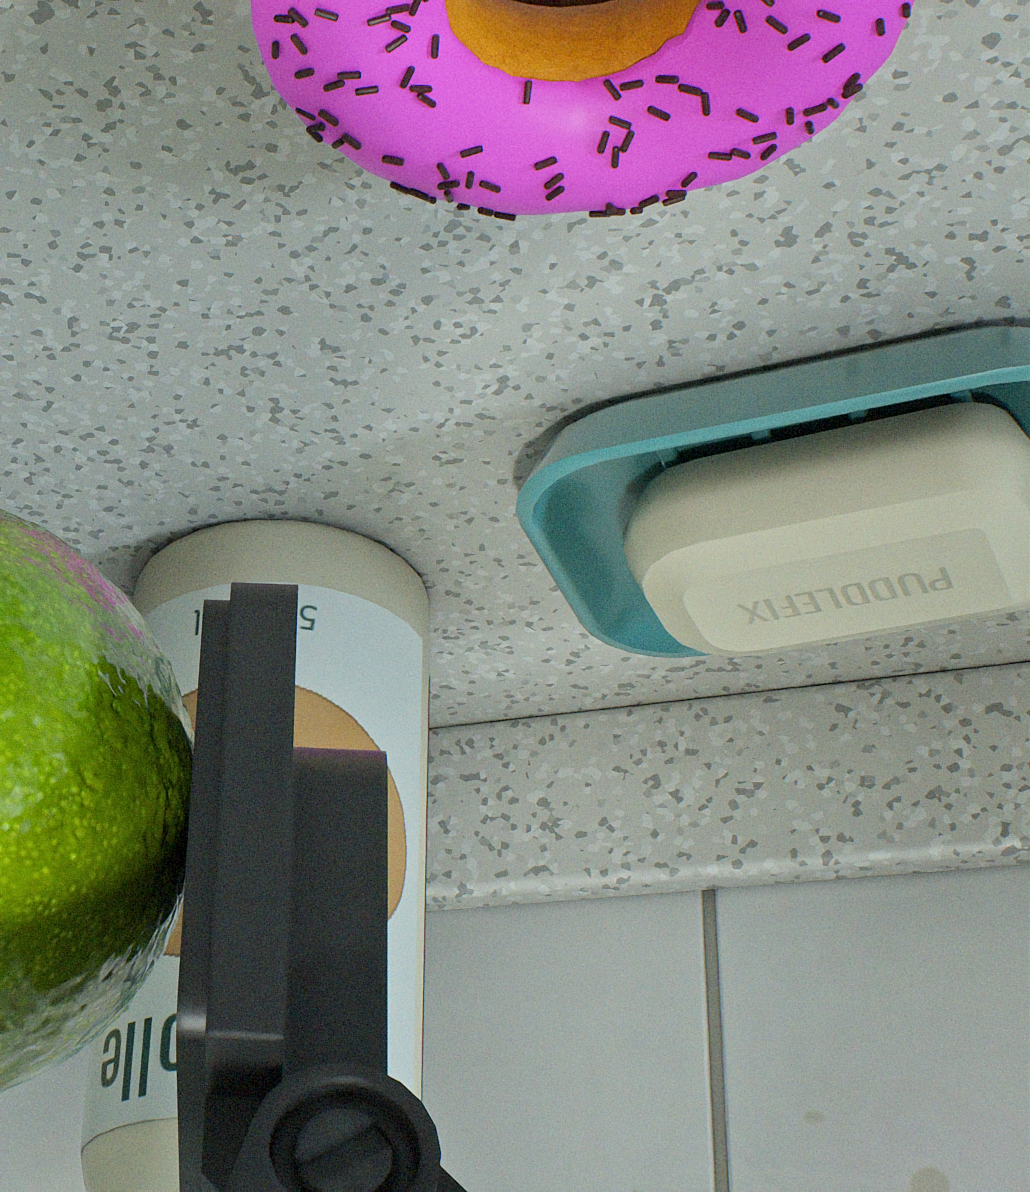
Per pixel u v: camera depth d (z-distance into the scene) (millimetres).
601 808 596
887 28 361
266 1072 151
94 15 420
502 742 618
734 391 478
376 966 160
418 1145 145
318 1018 157
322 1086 149
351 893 164
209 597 544
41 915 168
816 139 426
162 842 177
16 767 166
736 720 593
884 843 560
